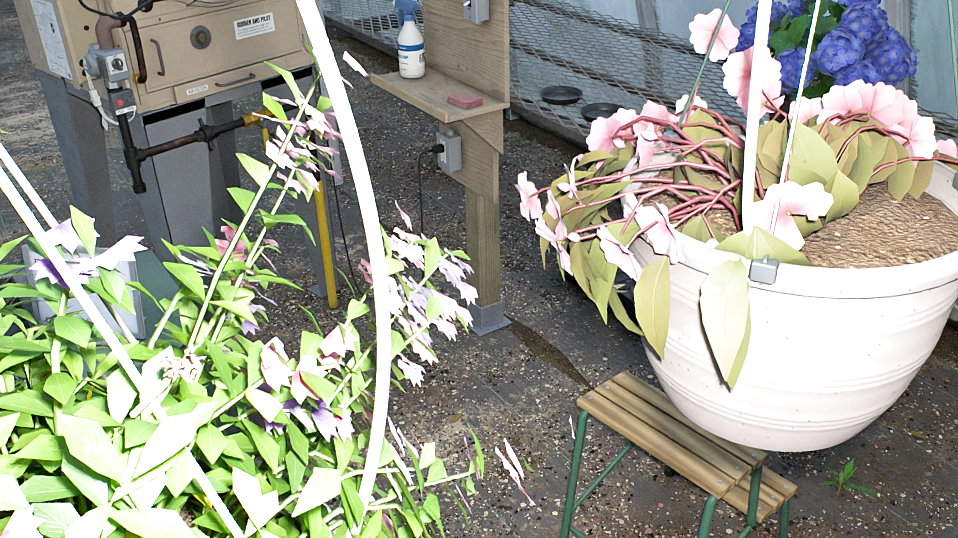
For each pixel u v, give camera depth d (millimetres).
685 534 2330
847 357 547
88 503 480
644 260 607
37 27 2563
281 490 416
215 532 443
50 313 2248
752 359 564
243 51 2794
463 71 2727
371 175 4470
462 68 2727
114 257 339
